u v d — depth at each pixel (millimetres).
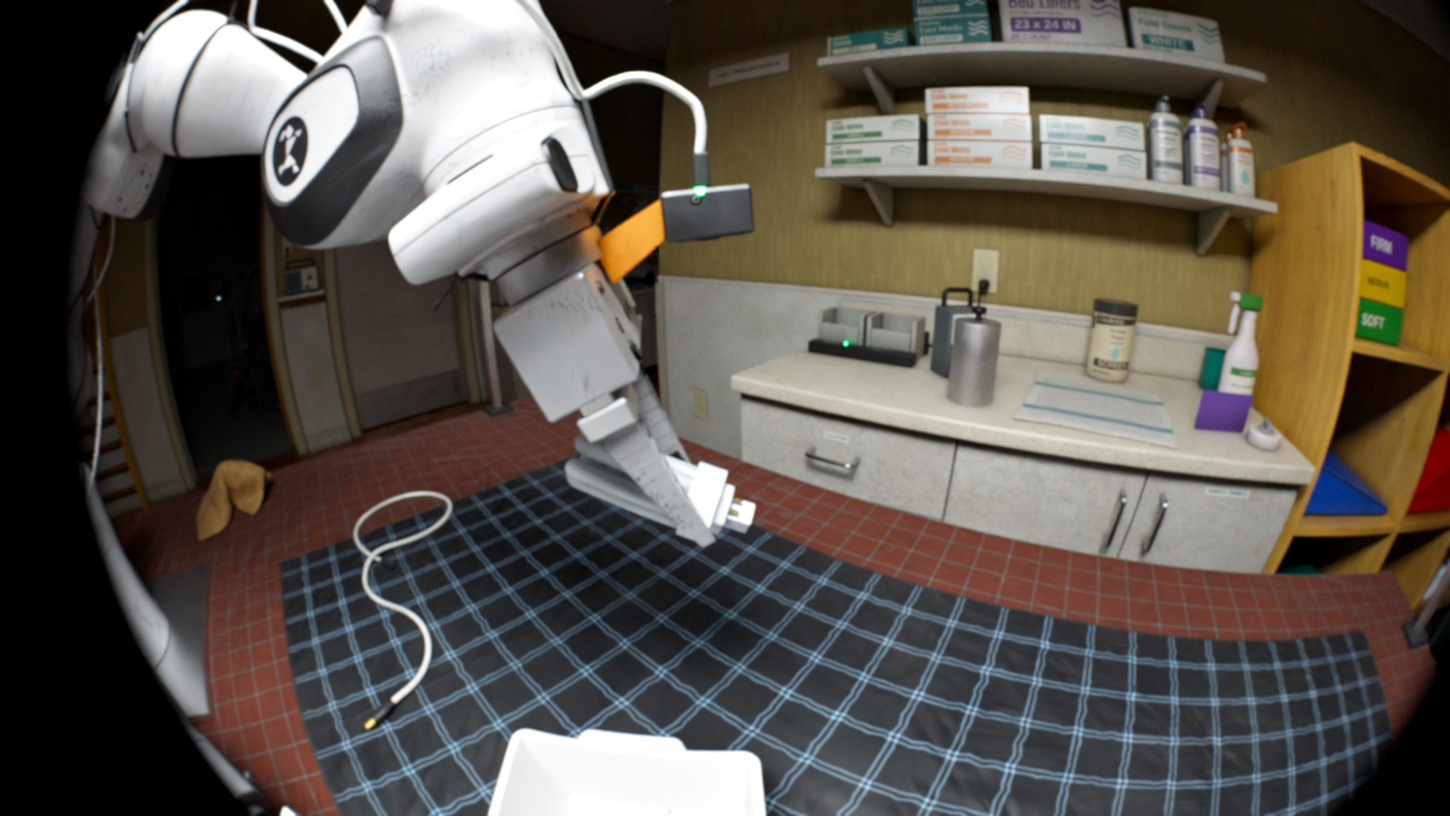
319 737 101
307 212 112
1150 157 740
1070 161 814
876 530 597
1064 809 162
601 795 186
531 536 518
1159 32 630
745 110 1436
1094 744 217
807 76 1304
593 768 183
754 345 1566
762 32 1349
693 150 1573
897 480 813
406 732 175
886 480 824
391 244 106
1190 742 169
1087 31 720
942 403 793
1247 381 606
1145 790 145
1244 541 474
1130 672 284
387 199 154
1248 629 262
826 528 603
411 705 206
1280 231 598
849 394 839
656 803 191
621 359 172
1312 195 447
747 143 1455
